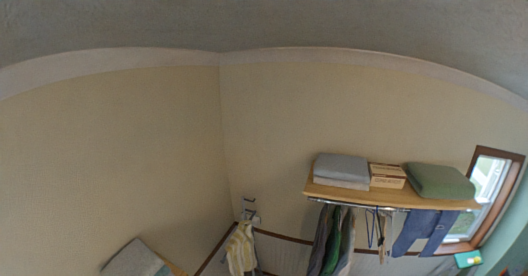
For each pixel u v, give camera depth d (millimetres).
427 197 624
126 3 182
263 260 1734
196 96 968
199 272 1062
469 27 156
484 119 572
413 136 831
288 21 435
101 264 395
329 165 858
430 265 1023
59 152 296
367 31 436
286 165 1196
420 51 495
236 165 1351
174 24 369
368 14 303
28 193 161
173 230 858
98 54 362
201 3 275
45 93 221
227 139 1296
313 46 822
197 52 835
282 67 981
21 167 145
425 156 831
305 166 1148
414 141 836
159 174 767
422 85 721
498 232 543
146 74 622
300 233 1380
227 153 1342
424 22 243
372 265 1252
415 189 708
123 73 512
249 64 1041
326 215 879
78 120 363
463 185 538
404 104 799
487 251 595
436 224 659
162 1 225
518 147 421
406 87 765
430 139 789
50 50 168
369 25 377
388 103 835
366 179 748
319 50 836
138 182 645
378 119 886
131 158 607
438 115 728
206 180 1154
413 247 1042
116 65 464
